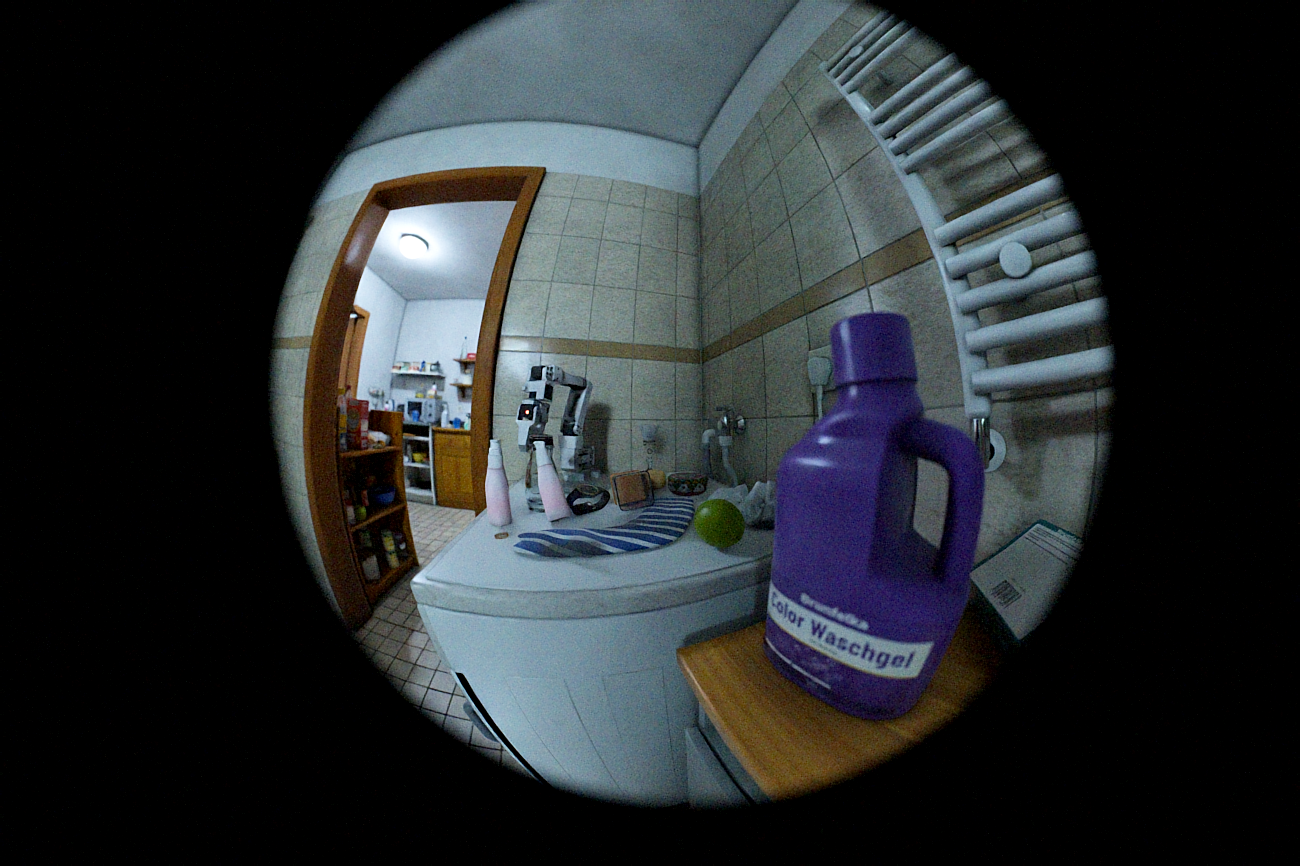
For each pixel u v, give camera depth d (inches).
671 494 22.19
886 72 7.67
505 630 5.87
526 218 30.36
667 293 38.08
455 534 58.17
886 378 4.94
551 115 31.71
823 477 5.48
